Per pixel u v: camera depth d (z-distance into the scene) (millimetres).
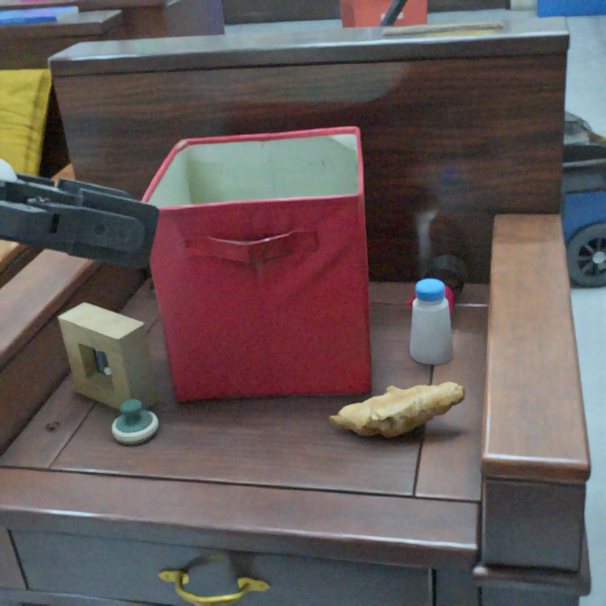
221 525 942
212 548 968
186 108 1362
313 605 975
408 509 936
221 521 947
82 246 411
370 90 1285
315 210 1015
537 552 855
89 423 1140
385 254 1405
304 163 1272
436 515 924
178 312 1091
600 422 1674
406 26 1325
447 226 1359
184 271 1063
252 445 1065
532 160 1281
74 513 983
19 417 1139
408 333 1272
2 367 1103
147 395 1153
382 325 1300
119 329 1110
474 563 883
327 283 1062
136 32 1853
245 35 1384
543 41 1196
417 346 1189
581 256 2125
